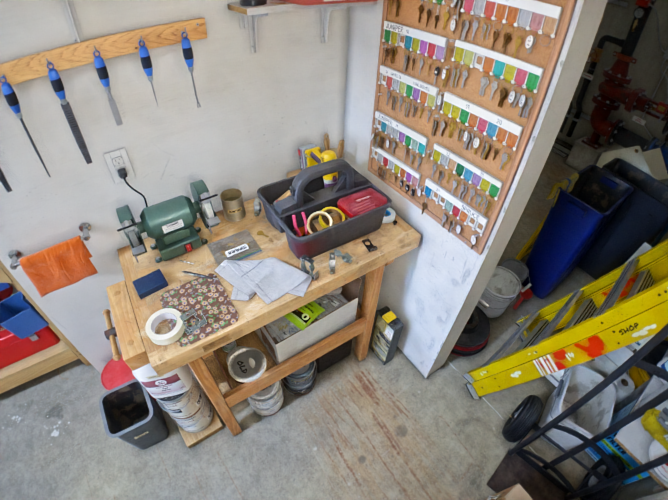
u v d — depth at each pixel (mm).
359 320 1567
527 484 1378
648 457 1008
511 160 906
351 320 1571
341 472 1451
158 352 963
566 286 2234
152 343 983
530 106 787
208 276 1162
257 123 1293
